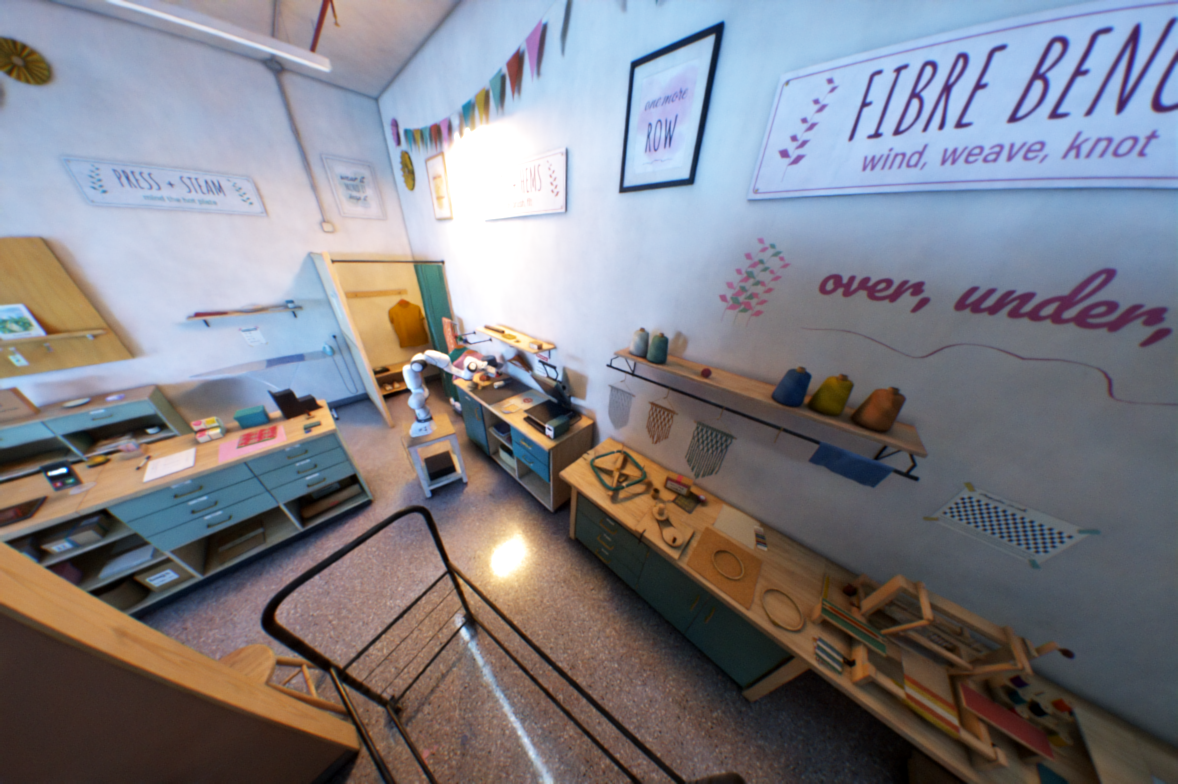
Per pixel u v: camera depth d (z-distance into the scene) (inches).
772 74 35.86
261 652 40.31
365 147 118.80
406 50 85.27
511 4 57.89
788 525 56.49
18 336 73.56
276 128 98.78
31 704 16.80
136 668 20.68
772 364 48.46
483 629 57.53
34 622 15.96
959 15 25.08
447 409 151.82
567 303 78.88
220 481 61.50
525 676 56.79
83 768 19.87
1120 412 26.26
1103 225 23.76
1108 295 24.77
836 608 41.90
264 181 101.61
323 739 38.84
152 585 59.87
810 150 35.61
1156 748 28.51
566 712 47.00
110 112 73.81
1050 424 29.88
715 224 46.97
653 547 54.79
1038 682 35.81
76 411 80.90
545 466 81.21
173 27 73.52
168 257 91.69
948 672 35.18
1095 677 32.63
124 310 88.63
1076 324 26.62
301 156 106.13
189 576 64.36
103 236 80.68
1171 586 26.55
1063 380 28.32
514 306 97.91
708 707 53.66
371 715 50.08
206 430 67.08
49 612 16.88
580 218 65.64
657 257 56.10
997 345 30.87
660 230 53.76
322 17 67.28
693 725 51.34
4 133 62.97
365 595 68.47
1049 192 25.25
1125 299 24.16
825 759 47.46
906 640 37.47
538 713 51.98
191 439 66.53
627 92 48.88
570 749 48.03
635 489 67.53
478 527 88.04
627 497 65.13
